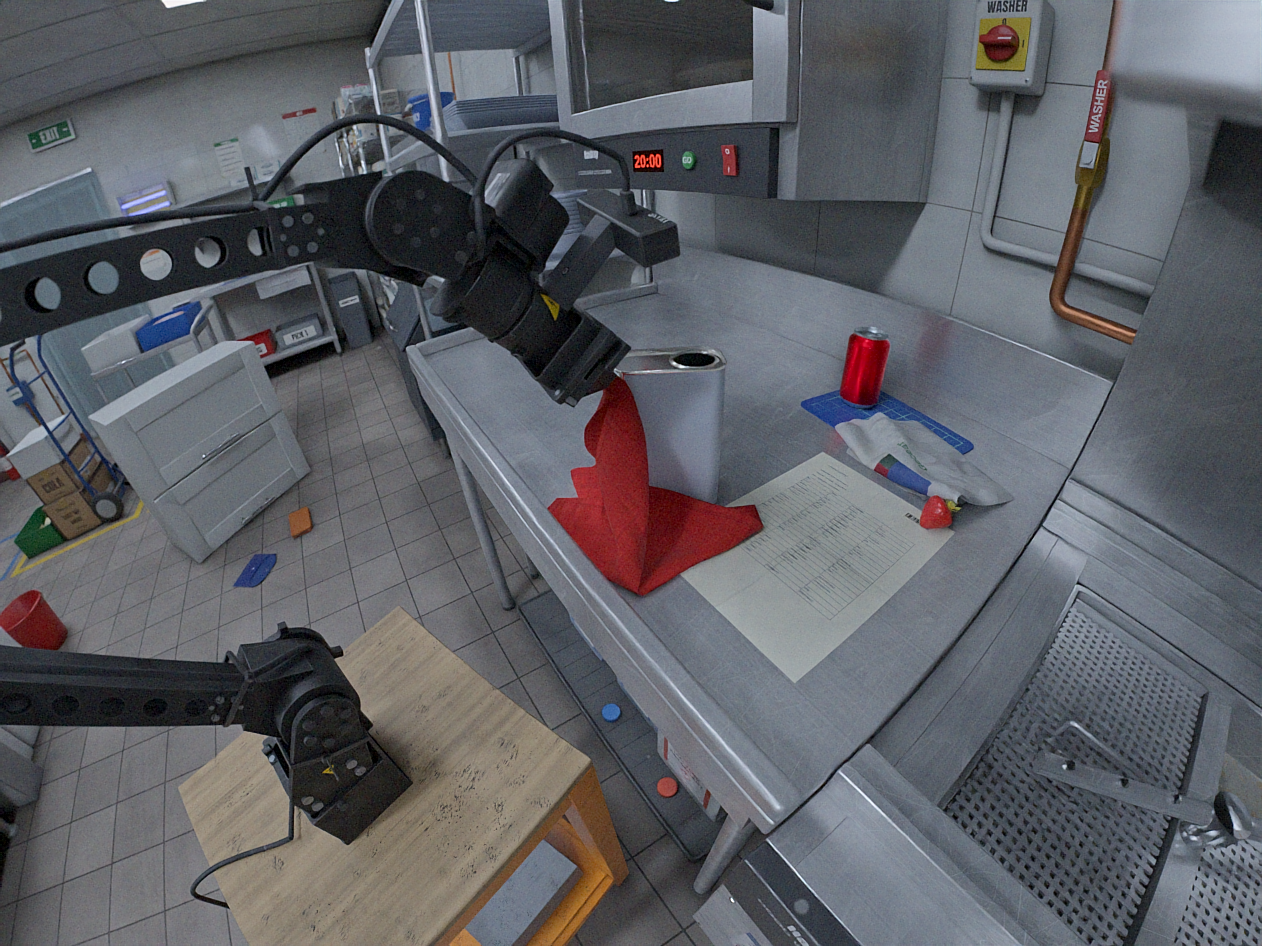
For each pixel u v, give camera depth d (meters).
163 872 0.793
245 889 0.300
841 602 0.433
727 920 0.461
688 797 1.008
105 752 1.030
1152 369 0.379
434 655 0.524
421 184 0.236
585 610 0.470
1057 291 0.485
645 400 0.470
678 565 0.473
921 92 0.506
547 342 0.357
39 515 2.003
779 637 0.410
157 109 2.333
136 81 2.132
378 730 0.446
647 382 0.458
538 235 0.319
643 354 0.492
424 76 2.298
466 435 0.684
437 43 1.137
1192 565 0.378
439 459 2.304
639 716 1.191
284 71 2.734
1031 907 0.202
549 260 1.263
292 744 0.284
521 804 0.388
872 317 0.783
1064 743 0.365
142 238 0.150
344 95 2.239
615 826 0.991
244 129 2.806
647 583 0.467
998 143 0.482
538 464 0.651
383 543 1.834
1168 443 0.385
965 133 0.530
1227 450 0.327
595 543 0.508
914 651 0.380
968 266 0.625
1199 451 0.355
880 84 0.462
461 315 0.317
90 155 2.189
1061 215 0.474
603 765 1.119
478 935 0.631
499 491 0.618
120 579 1.685
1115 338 0.444
